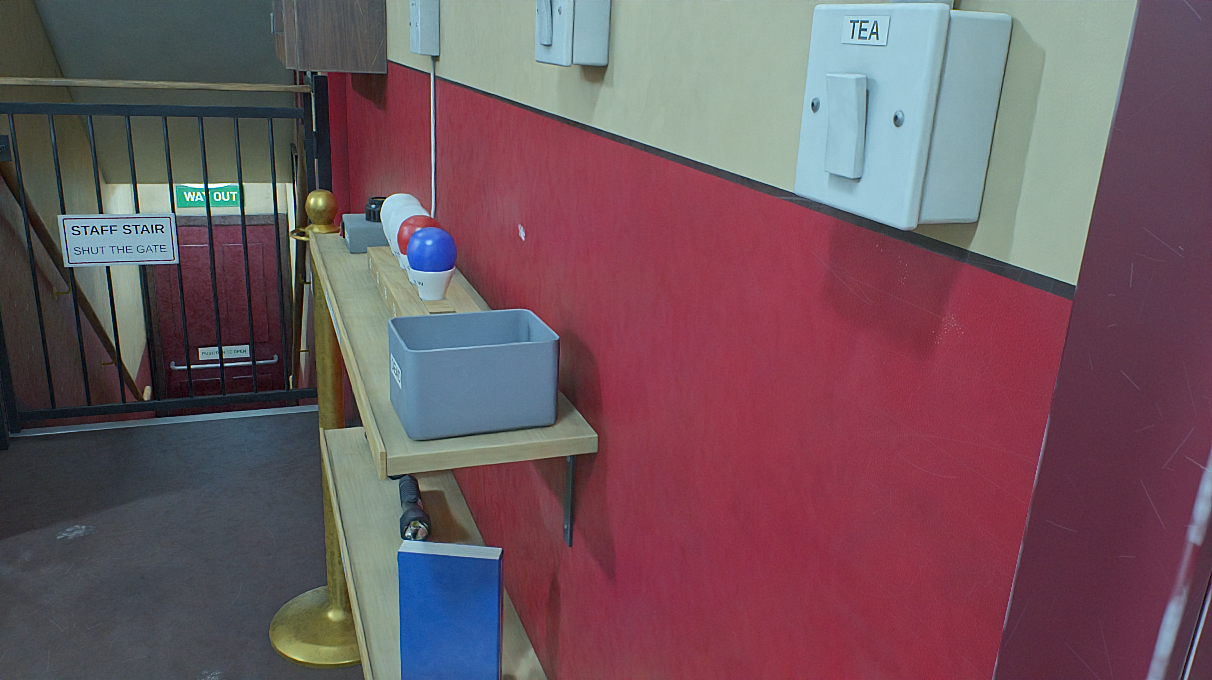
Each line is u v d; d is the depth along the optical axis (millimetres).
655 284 715
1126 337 312
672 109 665
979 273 393
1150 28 296
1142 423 308
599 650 901
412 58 1670
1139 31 300
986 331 391
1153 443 305
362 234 1466
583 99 839
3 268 3050
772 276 551
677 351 685
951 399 414
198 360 6860
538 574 1094
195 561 2288
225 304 6802
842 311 487
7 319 3055
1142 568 312
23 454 2779
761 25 544
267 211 6730
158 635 2012
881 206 387
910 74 365
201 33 4154
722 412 624
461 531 1390
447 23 1368
